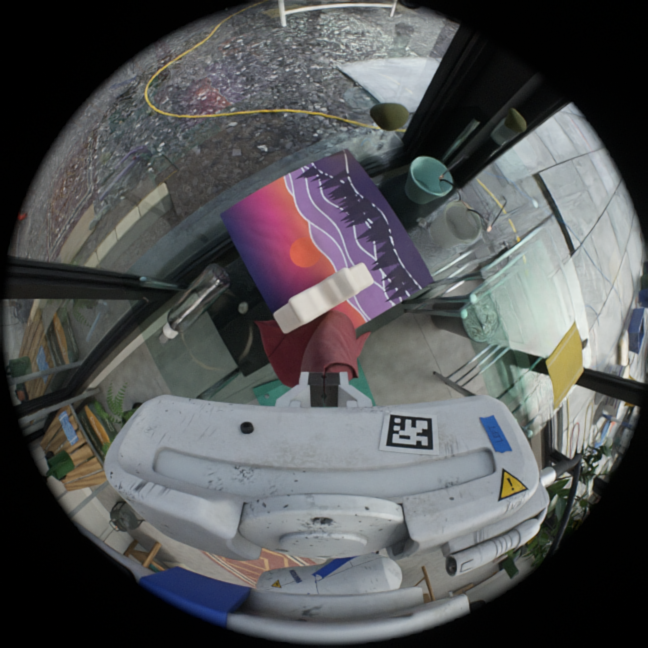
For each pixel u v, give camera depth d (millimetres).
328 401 153
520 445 76
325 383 150
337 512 53
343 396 145
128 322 814
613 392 388
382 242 407
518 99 286
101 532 755
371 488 74
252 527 59
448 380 885
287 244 404
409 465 83
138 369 1002
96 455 718
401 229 407
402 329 1022
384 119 295
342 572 230
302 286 408
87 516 746
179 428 94
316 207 402
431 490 70
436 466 80
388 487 74
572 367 444
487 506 54
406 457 85
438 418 104
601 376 477
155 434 86
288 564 1077
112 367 961
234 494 67
